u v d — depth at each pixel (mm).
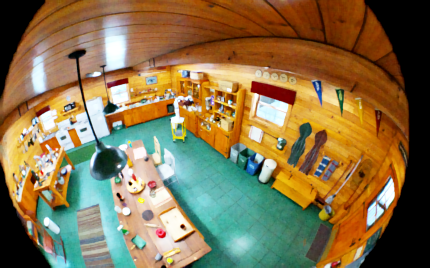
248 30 460
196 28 488
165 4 220
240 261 1270
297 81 1853
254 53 601
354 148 1123
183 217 1453
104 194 2234
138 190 1740
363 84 192
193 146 4184
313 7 113
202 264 1263
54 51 172
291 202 2180
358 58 169
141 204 1563
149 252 944
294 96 1939
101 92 4293
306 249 1093
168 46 988
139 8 209
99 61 922
